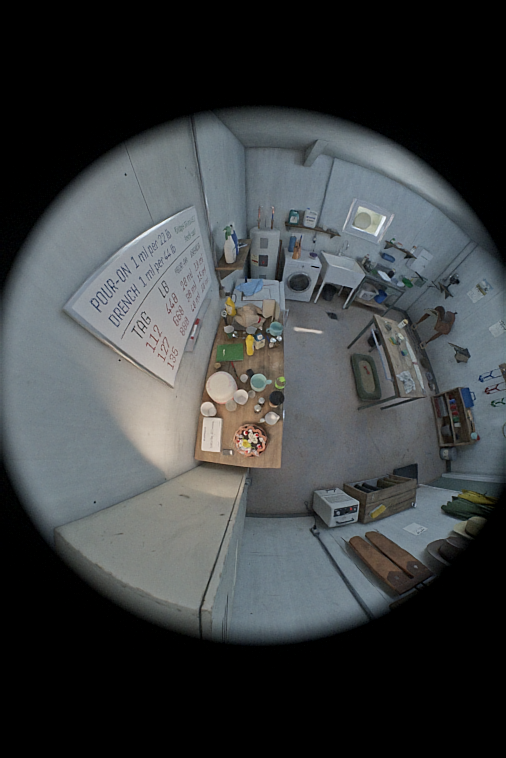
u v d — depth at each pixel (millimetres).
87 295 177
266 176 1037
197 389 938
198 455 860
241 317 1240
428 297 1999
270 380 998
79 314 170
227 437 915
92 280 177
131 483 320
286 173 977
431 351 2108
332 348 2261
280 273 2608
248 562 603
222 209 769
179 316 599
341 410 1879
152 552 140
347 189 1008
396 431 1730
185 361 746
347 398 1945
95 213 118
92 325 207
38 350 104
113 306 254
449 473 1228
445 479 1182
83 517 133
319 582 397
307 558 625
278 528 1062
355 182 885
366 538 702
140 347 385
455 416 1421
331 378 2059
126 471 312
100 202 112
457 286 1250
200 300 791
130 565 93
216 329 1233
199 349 922
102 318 230
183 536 216
